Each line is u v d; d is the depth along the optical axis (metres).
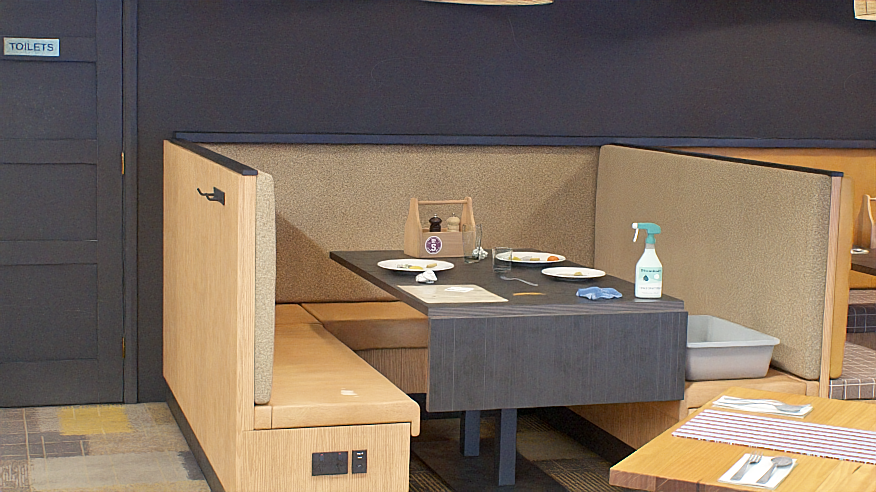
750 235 5.315
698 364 4.941
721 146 6.816
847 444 2.938
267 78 6.290
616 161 6.471
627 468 2.734
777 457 2.792
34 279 6.124
